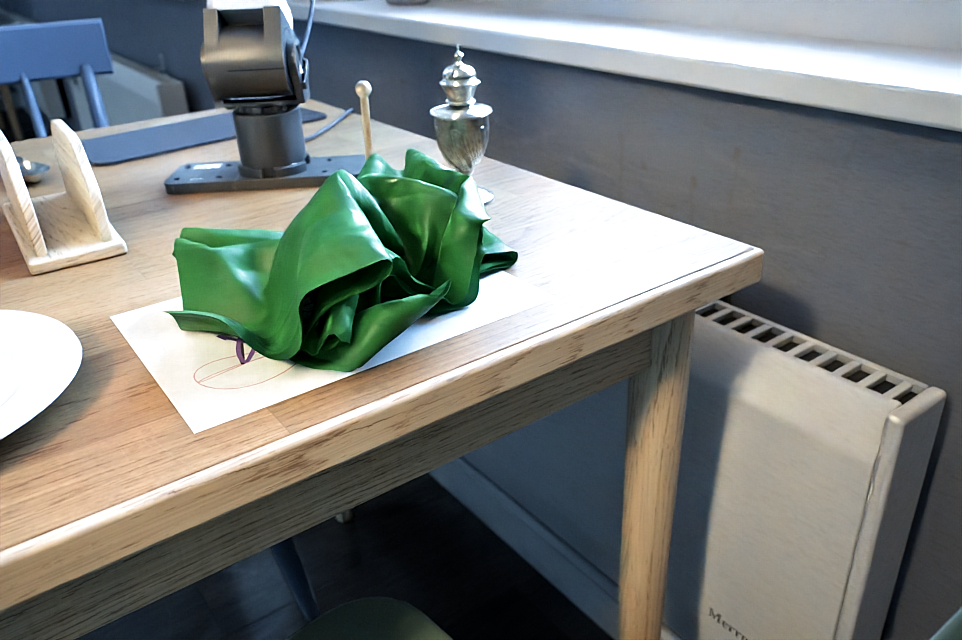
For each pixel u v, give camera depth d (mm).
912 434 605
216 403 415
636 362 597
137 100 2170
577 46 838
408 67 1177
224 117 1016
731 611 808
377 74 1258
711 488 779
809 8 810
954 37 709
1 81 1121
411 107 1205
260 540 444
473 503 1418
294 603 1258
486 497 1369
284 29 690
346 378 433
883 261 666
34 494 354
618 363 584
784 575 734
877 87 596
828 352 685
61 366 422
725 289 562
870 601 687
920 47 726
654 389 618
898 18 743
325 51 1380
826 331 731
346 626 640
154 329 495
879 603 705
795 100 654
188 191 743
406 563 1326
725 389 726
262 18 702
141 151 877
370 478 477
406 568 1316
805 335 713
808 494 683
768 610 764
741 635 807
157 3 2078
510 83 995
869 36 769
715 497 778
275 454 381
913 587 738
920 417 603
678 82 746
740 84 691
